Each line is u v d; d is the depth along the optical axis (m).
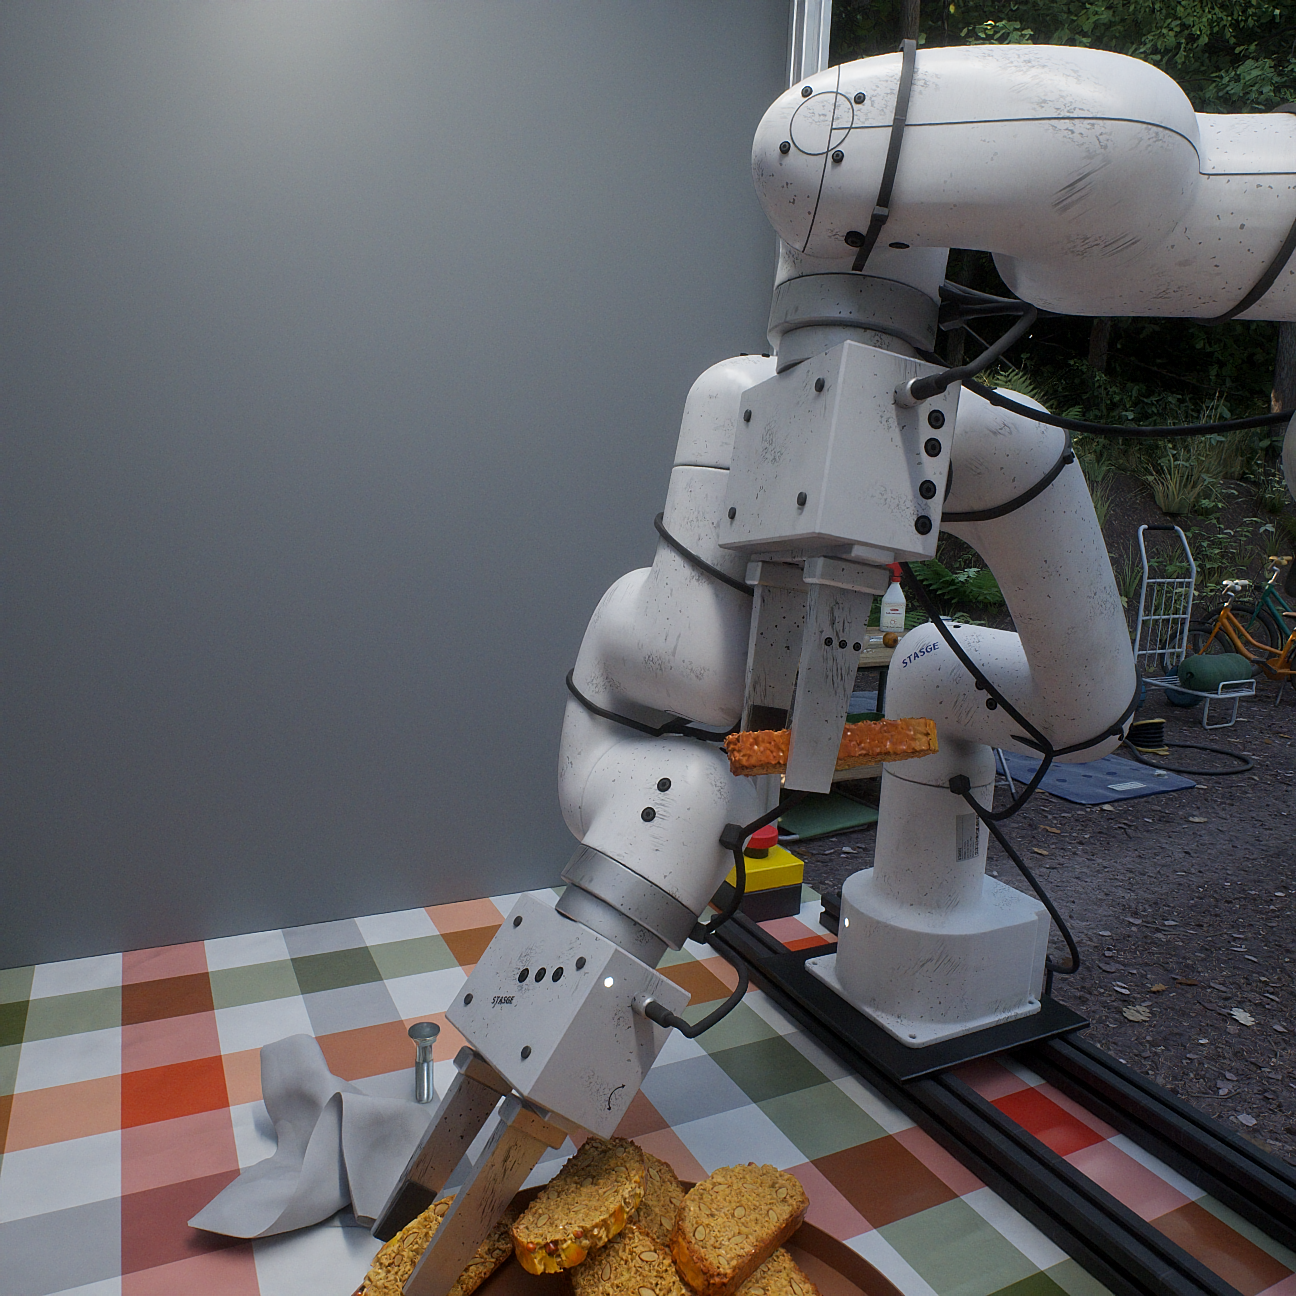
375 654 0.900
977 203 0.380
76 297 0.751
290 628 0.863
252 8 0.768
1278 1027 2.333
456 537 0.914
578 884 0.538
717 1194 0.516
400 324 0.860
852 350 0.417
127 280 0.764
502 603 0.944
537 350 0.917
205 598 0.829
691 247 0.966
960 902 0.725
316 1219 0.547
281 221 0.804
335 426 0.851
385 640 0.901
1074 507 0.541
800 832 3.386
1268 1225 0.575
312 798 0.897
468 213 0.868
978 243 0.395
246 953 0.857
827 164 0.400
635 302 0.951
